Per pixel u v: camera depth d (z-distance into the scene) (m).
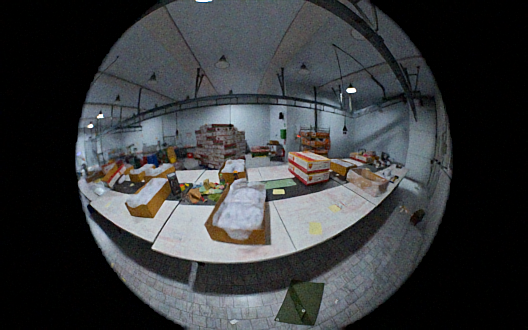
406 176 2.250
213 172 1.851
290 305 0.360
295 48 1.949
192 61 2.053
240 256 0.477
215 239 0.570
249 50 2.178
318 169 1.321
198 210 0.859
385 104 3.131
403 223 0.702
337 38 1.186
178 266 0.657
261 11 0.806
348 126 5.686
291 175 1.716
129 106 2.756
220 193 1.194
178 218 0.696
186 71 2.556
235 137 4.028
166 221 0.627
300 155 1.585
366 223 1.237
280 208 0.954
